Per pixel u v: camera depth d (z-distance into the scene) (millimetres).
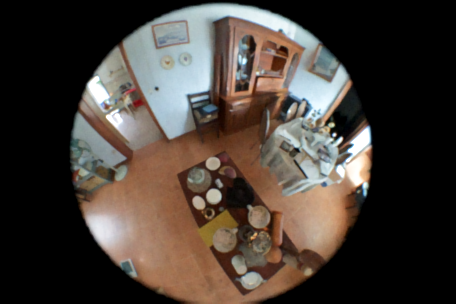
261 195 1407
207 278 753
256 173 1622
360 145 919
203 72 1280
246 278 326
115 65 1804
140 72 841
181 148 1926
